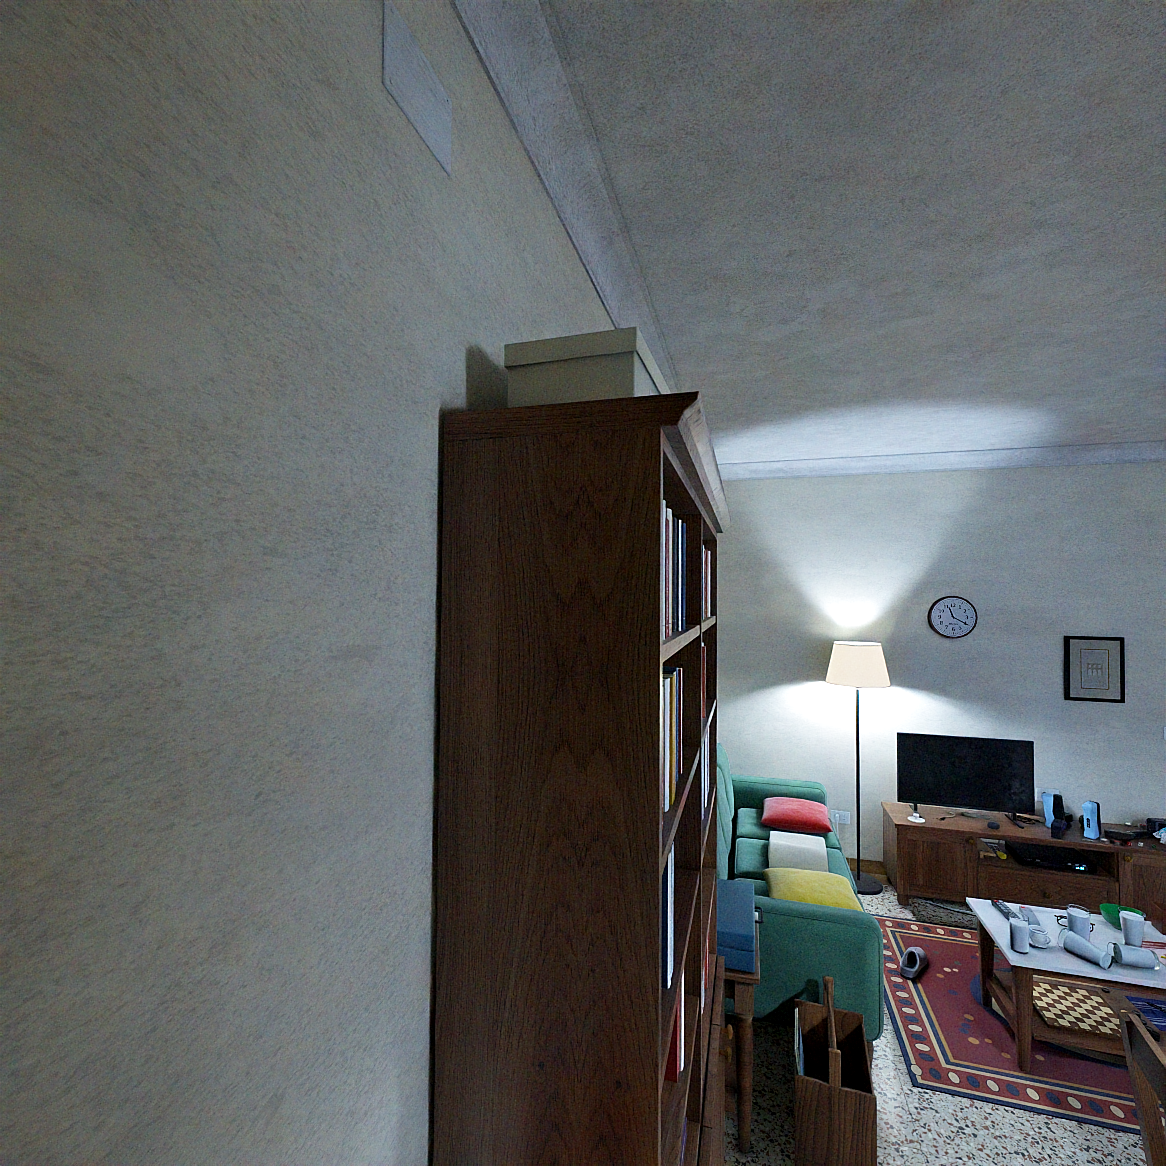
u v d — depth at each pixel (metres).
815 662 4.140
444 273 0.831
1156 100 1.129
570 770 0.746
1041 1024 2.371
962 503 3.916
